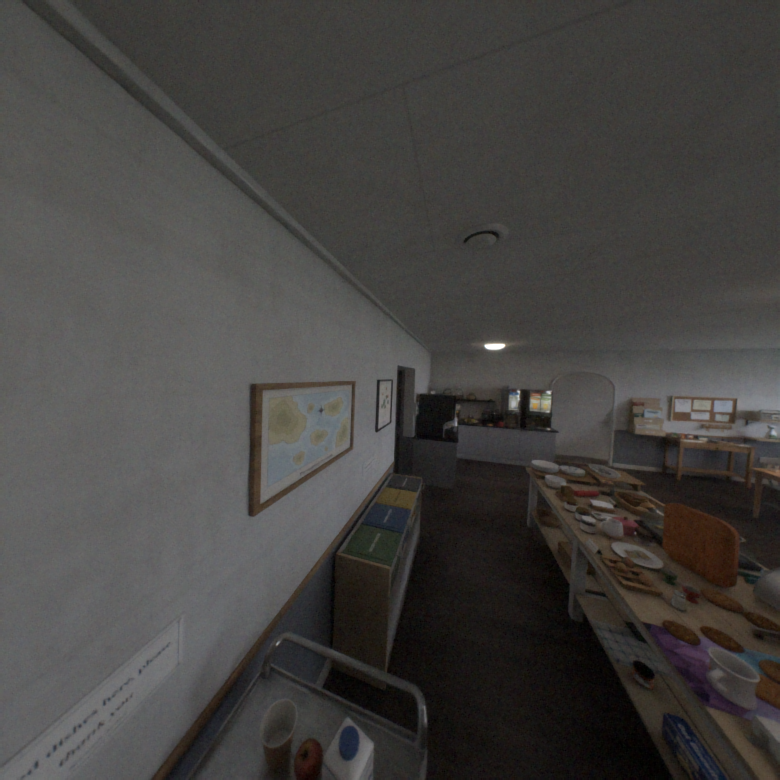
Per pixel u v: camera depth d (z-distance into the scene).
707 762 0.802
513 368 4.726
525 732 1.052
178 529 0.538
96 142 0.393
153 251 0.471
